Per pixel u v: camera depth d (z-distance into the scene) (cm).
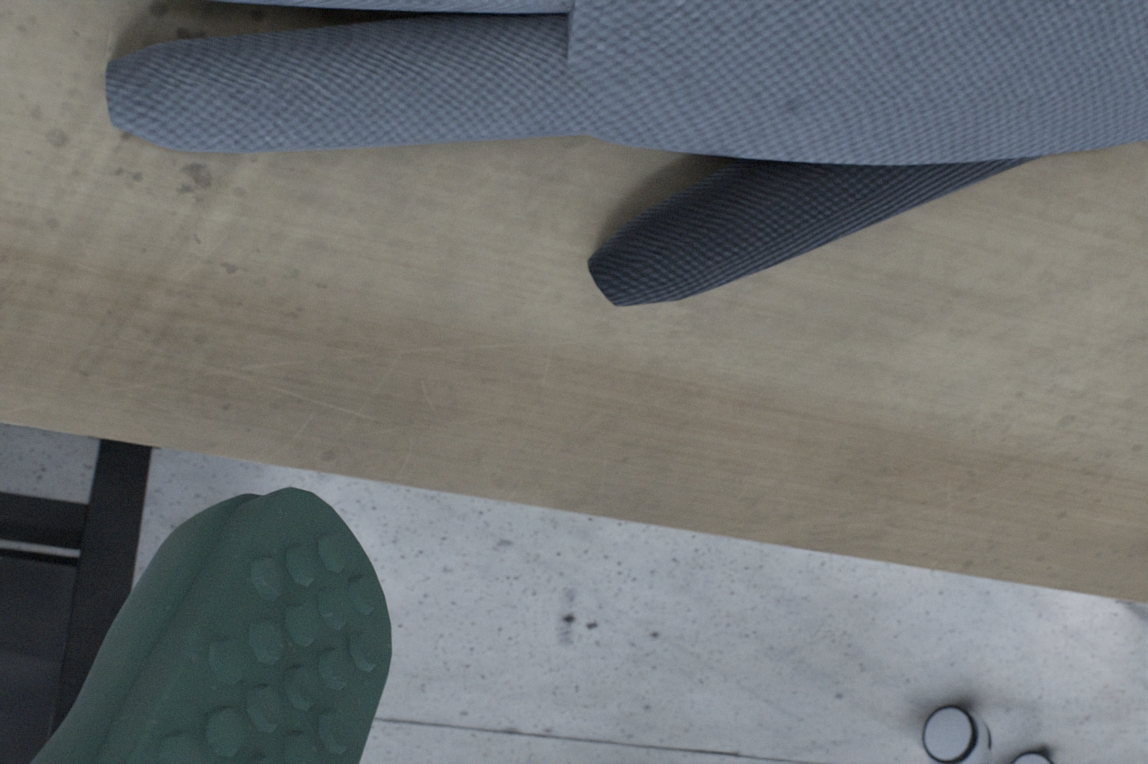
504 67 21.4
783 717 246.9
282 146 22.3
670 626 220.2
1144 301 29.0
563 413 30.1
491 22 21.4
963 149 22.9
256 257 26.0
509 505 192.4
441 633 216.0
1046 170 26.0
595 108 22.0
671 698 238.1
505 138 22.8
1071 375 30.6
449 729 239.8
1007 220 26.9
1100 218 27.0
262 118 21.8
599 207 25.7
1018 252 27.6
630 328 28.3
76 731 8.1
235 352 27.8
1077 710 254.6
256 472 182.2
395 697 229.9
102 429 29.2
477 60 21.4
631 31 20.7
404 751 244.5
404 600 208.2
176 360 27.9
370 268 26.4
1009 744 263.0
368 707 10.0
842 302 28.2
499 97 21.7
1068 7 20.6
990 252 27.5
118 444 165.4
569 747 248.6
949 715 246.6
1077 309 29.0
